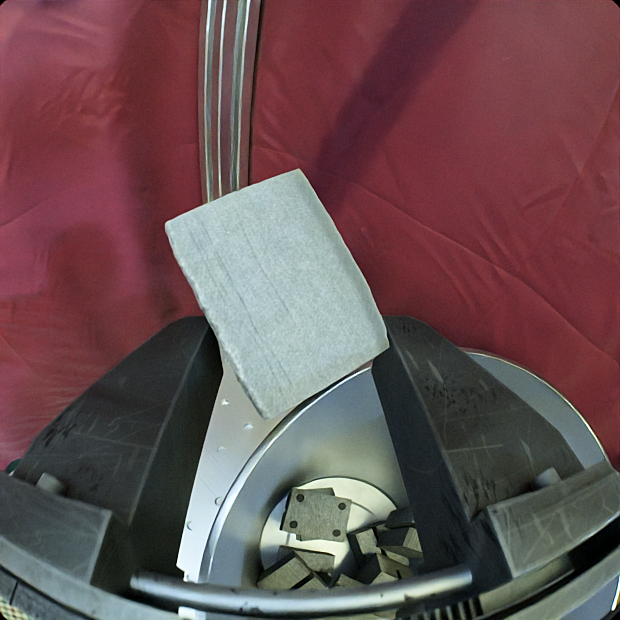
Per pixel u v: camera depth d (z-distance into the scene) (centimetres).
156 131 23.9
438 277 23.2
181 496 5.7
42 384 26.7
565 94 9.7
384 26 14.2
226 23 16.5
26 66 9.7
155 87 20.5
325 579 22.8
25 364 23.5
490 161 15.5
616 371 14.9
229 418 39.3
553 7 6.4
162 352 7.7
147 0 13.1
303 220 8.4
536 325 19.1
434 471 5.2
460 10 10.3
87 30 11.5
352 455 27.9
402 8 12.5
